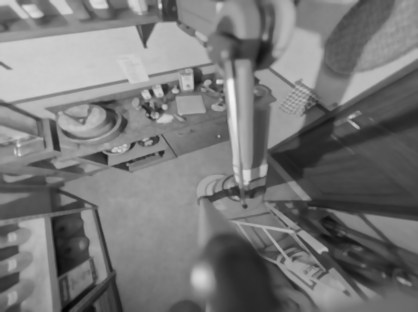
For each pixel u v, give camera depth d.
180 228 1.396
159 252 1.299
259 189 0.505
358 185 1.035
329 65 0.721
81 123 0.756
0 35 0.486
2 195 1.082
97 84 0.899
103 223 1.394
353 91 0.714
